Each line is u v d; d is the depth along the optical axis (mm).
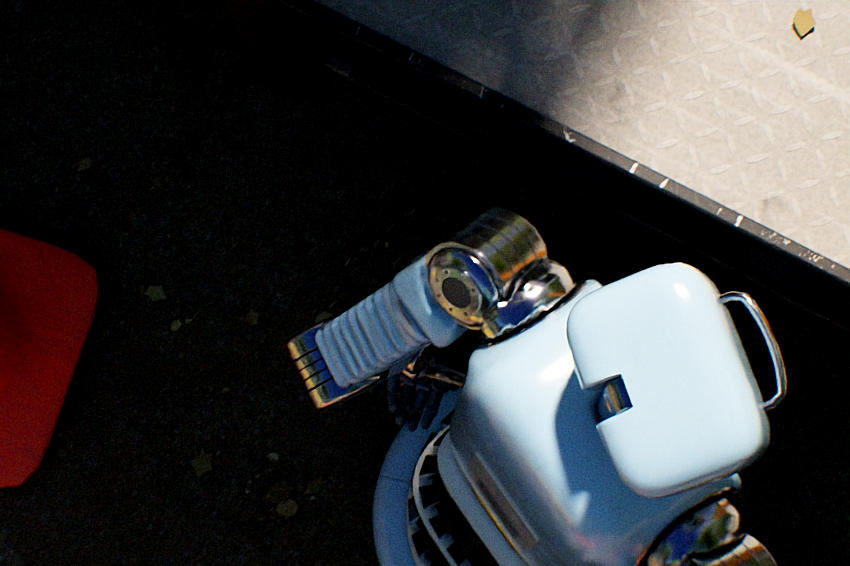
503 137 2101
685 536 1663
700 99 2018
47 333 2927
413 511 2445
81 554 2901
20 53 3061
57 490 2921
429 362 2349
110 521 2911
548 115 2016
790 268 2012
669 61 2027
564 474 1632
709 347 1489
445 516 2229
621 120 2014
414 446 2690
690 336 1492
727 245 2053
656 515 1642
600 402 1603
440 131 3029
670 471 1493
